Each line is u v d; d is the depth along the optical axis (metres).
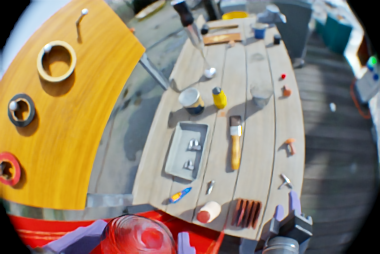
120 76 0.324
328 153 0.776
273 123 0.410
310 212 0.666
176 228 0.519
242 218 0.299
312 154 0.866
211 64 0.649
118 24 0.269
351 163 0.580
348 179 0.564
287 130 0.377
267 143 0.395
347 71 0.812
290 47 1.101
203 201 0.407
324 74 1.013
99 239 0.084
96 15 0.198
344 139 0.706
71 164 0.212
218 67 0.620
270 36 0.567
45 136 0.156
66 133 0.203
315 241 0.489
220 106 0.506
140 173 0.451
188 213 0.407
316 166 0.806
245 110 0.504
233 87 0.537
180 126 0.551
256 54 0.557
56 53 0.148
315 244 0.471
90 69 0.237
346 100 0.777
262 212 0.313
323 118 0.906
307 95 1.071
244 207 0.299
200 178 0.446
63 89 0.185
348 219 0.368
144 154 0.477
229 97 0.526
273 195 0.321
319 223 0.562
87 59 0.223
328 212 0.556
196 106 0.502
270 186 0.338
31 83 0.113
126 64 0.335
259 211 0.288
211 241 0.437
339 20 0.519
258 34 0.558
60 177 0.182
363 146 0.523
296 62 1.258
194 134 0.523
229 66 0.593
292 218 0.128
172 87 0.593
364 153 0.494
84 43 0.202
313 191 0.735
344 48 0.777
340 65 0.892
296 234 0.104
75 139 0.225
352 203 0.415
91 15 0.186
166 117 0.575
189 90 0.512
